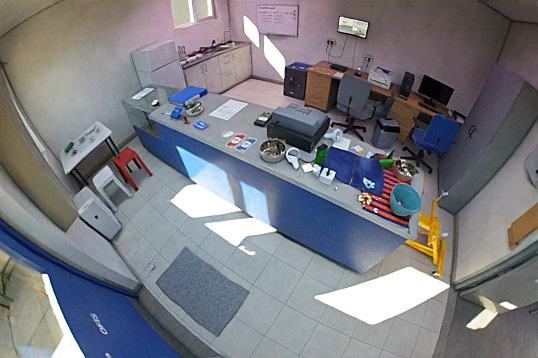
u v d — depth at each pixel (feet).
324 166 3.891
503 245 3.209
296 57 11.213
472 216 5.373
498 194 4.132
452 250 5.823
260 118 4.794
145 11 6.064
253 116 5.032
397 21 6.631
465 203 6.098
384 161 3.777
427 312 4.570
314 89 10.129
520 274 2.528
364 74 9.586
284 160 4.026
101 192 5.732
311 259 5.886
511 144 3.573
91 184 7.473
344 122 10.465
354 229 3.979
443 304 4.635
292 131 4.101
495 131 3.812
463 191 5.878
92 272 3.173
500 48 4.059
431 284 5.134
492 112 4.054
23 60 2.170
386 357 3.899
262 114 4.918
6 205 1.112
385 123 8.189
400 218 3.211
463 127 6.315
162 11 6.838
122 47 6.304
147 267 5.408
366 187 3.608
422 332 4.195
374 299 5.042
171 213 6.727
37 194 1.896
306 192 3.991
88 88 5.851
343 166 3.941
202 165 5.805
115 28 5.355
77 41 4.093
